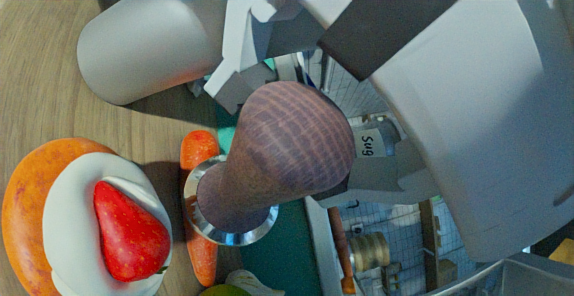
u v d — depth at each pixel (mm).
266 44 71
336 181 54
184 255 168
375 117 1680
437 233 1335
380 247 1212
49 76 69
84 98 97
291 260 294
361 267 1199
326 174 51
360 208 1576
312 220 287
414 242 1472
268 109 52
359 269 1205
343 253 316
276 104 53
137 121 151
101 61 92
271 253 298
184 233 180
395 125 314
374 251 1203
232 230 106
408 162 63
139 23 85
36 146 60
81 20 89
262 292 204
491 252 53
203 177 113
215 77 66
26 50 50
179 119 222
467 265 1349
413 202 64
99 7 104
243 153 53
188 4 84
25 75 52
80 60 89
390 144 324
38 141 62
